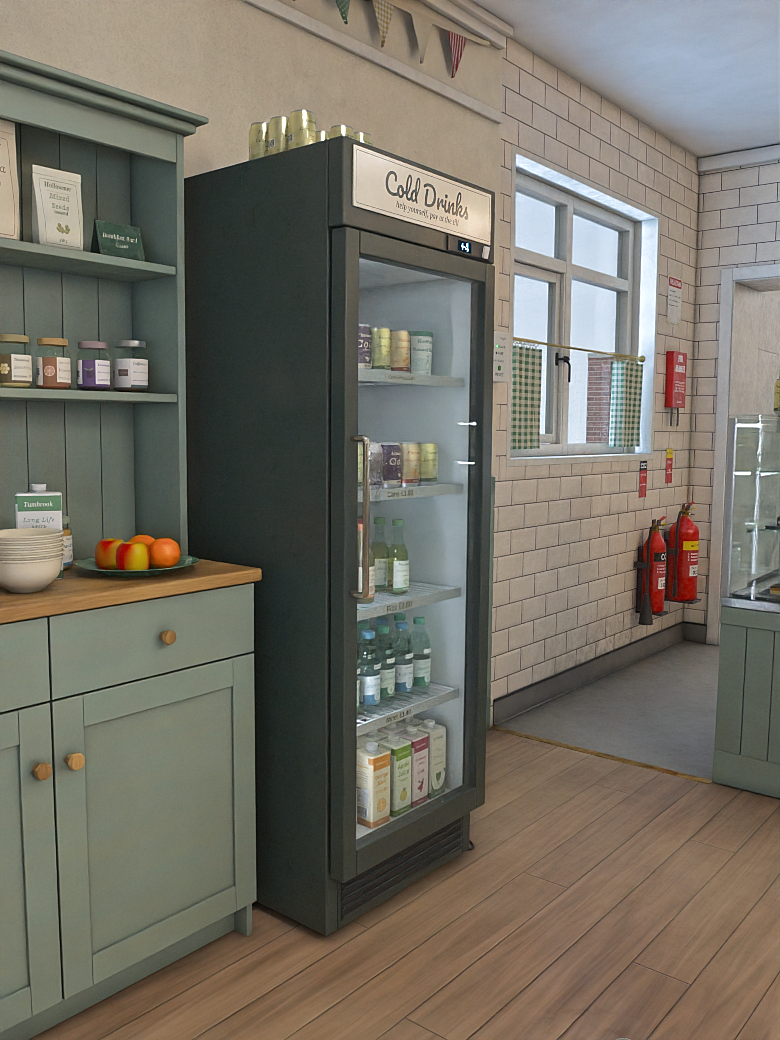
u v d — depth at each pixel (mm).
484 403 2396
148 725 1881
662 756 3388
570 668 4217
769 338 5569
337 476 2005
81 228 1945
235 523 2230
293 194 2026
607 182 4193
